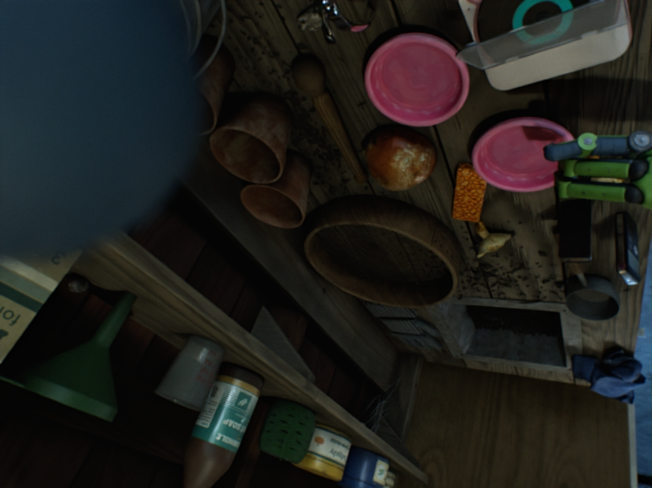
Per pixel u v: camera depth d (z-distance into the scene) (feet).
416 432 4.350
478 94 1.745
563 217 2.010
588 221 1.933
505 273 2.714
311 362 3.763
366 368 3.828
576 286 2.430
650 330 7.713
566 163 1.375
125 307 1.567
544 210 2.159
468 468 3.966
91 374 1.380
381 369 4.094
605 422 3.731
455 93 1.720
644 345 8.181
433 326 3.692
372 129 2.074
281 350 2.449
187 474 1.843
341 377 4.193
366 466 2.959
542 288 2.721
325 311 3.250
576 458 3.668
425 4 1.521
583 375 3.199
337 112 1.980
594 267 2.394
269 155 2.208
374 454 3.002
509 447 3.926
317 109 1.936
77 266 1.537
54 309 1.981
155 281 1.395
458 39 1.586
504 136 1.837
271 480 3.056
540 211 2.174
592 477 3.547
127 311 1.575
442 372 4.601
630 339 2.881
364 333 3.794
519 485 3.726
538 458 3.783
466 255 2.682
